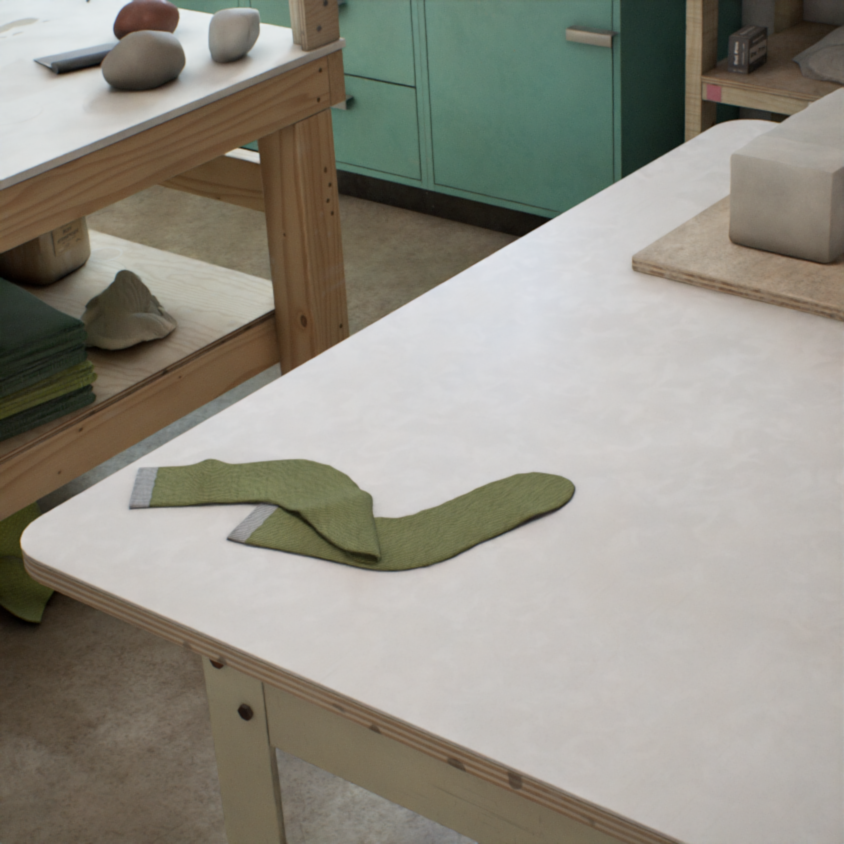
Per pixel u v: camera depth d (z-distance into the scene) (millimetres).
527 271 1999
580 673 1362
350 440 1690
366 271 4204
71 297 3291
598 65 3912
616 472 1614
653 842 1215
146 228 4502
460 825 1383
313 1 2954
